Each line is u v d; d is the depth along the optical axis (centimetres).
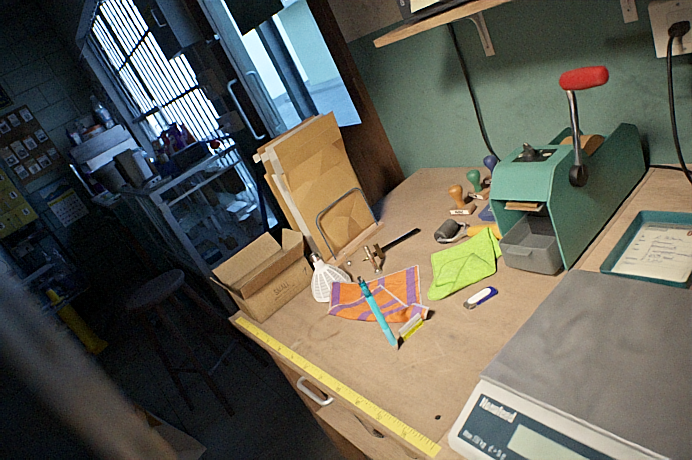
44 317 7.2
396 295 82.4
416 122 125.0
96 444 5.1
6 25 378.8
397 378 64.5
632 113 80.9
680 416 37.7
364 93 133.8
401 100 124.1
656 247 63.3
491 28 91.7
